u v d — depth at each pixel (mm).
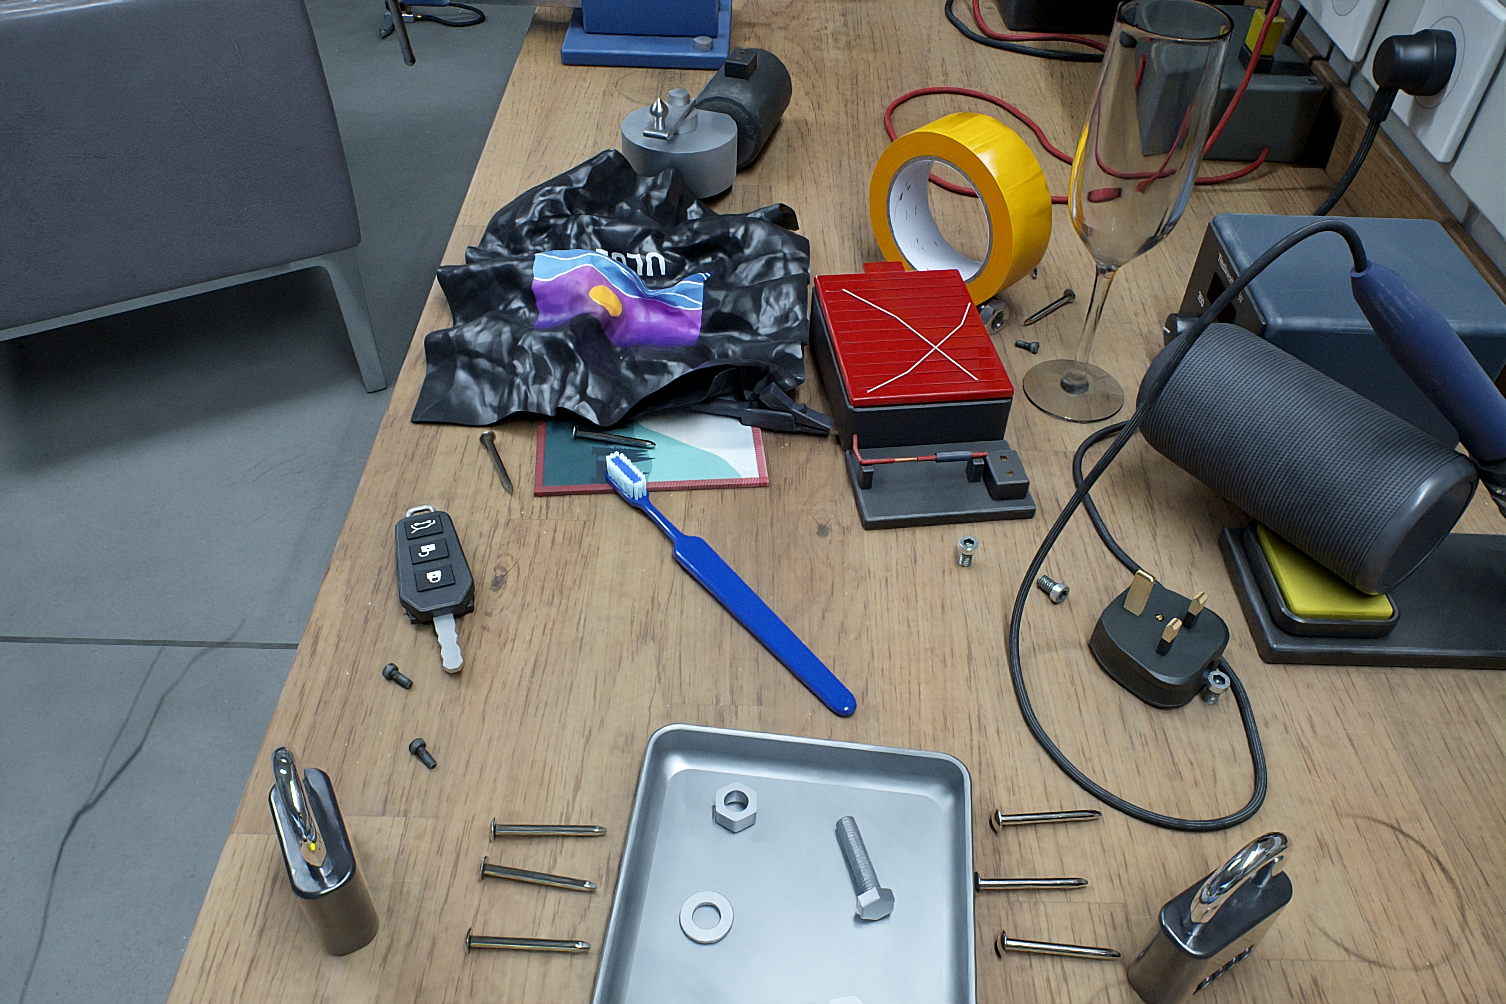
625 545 578
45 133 1550
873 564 574
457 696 508
